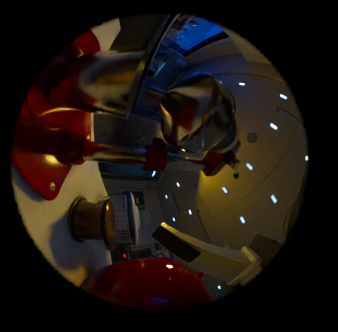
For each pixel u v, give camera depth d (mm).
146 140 1474
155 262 78
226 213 703
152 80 2546
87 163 163
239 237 392
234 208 626
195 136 65
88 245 80
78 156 73
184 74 1638
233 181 730
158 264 72
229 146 101
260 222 252
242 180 619
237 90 531
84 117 92
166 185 2293
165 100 69
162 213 2250
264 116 307
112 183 2080
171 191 2017
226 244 488
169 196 2070
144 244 1343
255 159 488
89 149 80
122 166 3205
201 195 1171
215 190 955
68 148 59
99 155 88
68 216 60
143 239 1447
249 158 561
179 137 78
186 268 60
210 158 194
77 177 114
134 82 74
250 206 445
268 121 276
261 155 418
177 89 57
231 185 746
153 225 1854
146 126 1283
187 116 60
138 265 66
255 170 481
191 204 1330
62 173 58
